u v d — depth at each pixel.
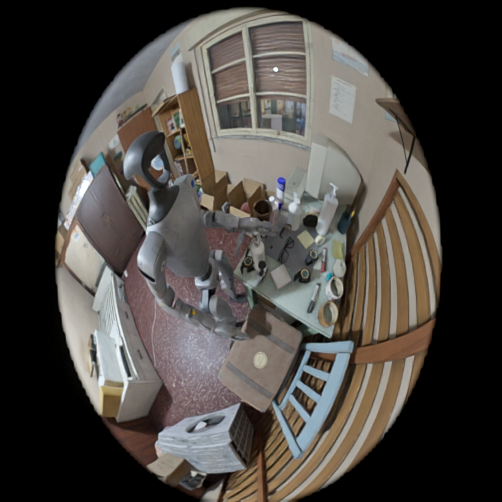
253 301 0.881
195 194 0.464
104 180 0.777
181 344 1.123
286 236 0.671
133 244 1.831
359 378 0.207
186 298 1.370
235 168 1.488
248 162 1.319
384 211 0.327
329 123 0.554
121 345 0.684
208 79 0.668
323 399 0.228
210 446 0.300
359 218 0.723
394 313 0.174
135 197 1.519
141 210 1.741
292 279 0.565
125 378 0.484
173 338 1.153
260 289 0.565
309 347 0.535
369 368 0.199
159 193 0.262
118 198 1.211
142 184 1.787
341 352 0.287
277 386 0.458
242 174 1.499
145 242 0.241
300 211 0.587
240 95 0.761
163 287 0.322
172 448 0.220
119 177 1.277
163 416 0.650
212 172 1.667
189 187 0.400
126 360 0.626
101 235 1.013
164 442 0.239
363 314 0.394
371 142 0.378
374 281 0.345
